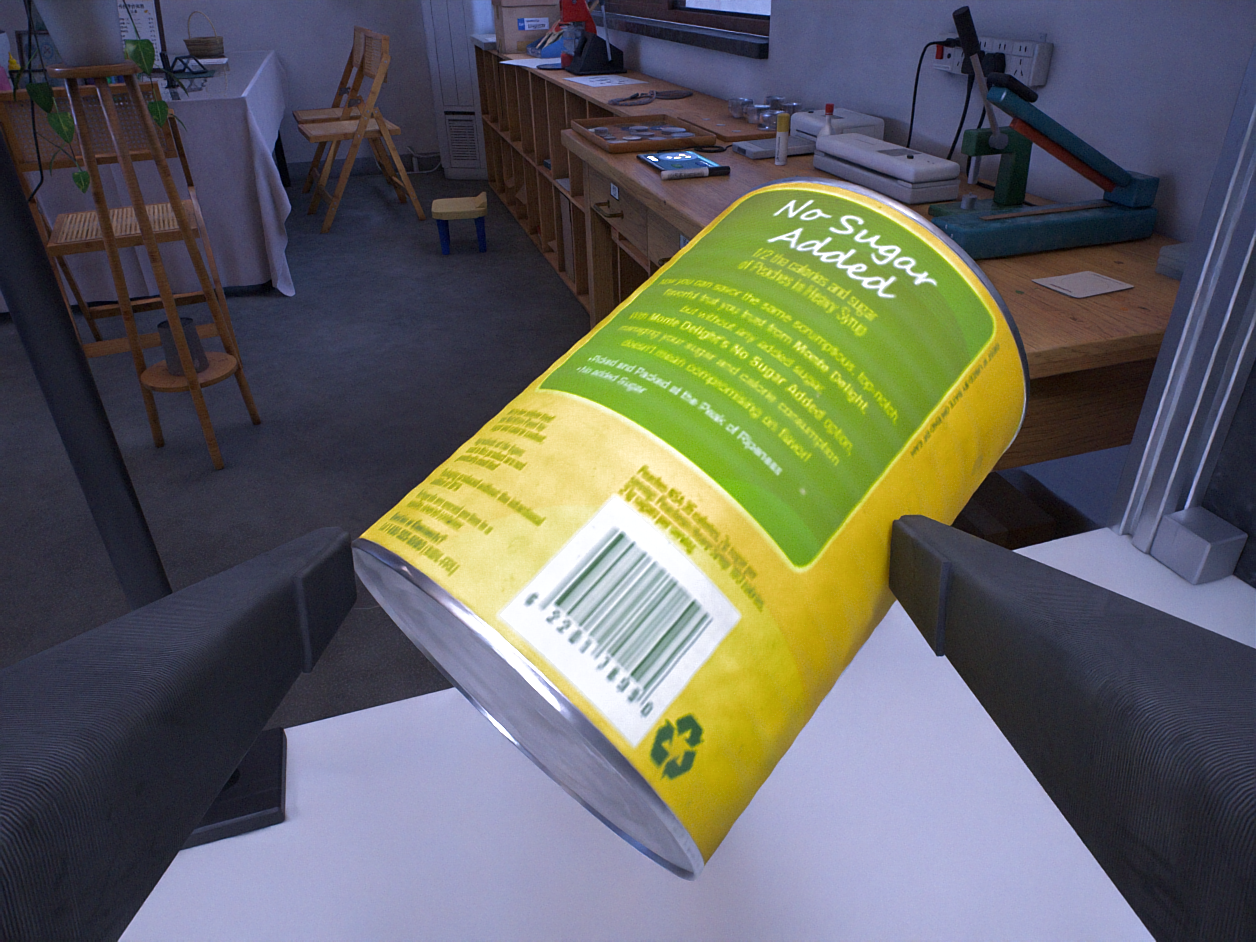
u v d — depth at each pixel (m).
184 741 0.082
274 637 0.104
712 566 0.117
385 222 4.509
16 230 0.304
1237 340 0.561
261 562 0.113
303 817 0.449
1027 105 1.084
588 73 3.243
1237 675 0.076
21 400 2.697
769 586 0.120
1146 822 0.070
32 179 3.095
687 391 0.127
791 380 0.129
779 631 0.121
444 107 5.179
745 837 0.434
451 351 2.981
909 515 0.132
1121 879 0.074
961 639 0.108
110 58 1.897
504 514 0.118
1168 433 0.594
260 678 0.099
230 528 2.057
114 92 2.450
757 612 0.119
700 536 0.117
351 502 2.148
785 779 0.464
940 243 0.145
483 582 0.111
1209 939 0.063
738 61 2.480
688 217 1.385
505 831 0.439
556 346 3.003
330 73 5.219
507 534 0.115
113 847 0.070
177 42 4.912
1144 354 0.943
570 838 0.435
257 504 2.148
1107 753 0.076
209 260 2.781
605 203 1.990
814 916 0.397
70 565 1.939
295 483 2.232
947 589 0.113
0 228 0.300
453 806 0.453
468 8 4.879
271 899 0.409
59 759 0.067
